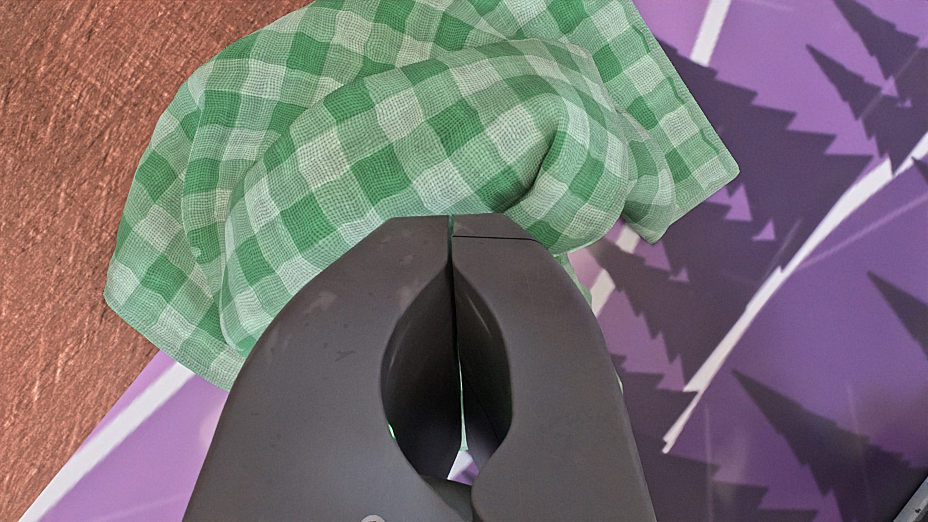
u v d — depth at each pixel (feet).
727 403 0.846
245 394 0.293
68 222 0.752
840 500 0.867
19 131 0.743
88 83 0.749
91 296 0.757
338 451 0.267
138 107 0.755
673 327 0.834
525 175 0.572
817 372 0.857
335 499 0.250
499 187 0.570
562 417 0.278
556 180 0.558
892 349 0.867
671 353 0.835
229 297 0.648
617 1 0.799
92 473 0.767
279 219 0.568
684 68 0.823
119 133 0.754
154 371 0.770
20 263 0.748
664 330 0.833
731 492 0.851
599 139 0.601
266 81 0.724
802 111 0.842
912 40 0.854
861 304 0.860
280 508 0.247
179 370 0.773
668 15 0.819
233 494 0.252
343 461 0.263
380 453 0.266
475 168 0.553
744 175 0.837
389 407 0.327
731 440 0.848
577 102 0.587
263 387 0.296
